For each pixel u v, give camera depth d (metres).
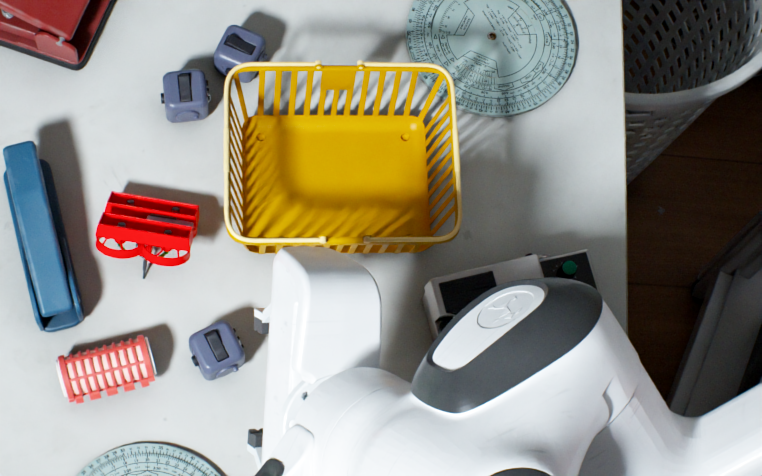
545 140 1.168
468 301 1.061
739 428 0.792
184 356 1.085
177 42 1.166
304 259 0.900
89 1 1.154
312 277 0.878
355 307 0.884
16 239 1.101
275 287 0.928
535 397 0.741
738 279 1.774
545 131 1.170
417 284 1.120
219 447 1.066
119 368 1.045
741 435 0.787
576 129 1.174
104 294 1.094
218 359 1.051
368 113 1.161
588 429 0.748
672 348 1.895
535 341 0.752
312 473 0.817
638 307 1.909
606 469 0.775
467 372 0.752
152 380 1.057
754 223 1.690
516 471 0.706
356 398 0.813
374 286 0.892
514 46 1.185
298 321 0.875
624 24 2.041
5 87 1.140
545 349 0.751
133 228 1.073
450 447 0.728
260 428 1.002
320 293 0.874
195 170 1.132
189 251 1.063
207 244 1.114
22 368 1.070
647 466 0.784
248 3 1.182
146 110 1.145
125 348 1.051
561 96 1.182
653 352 1.891
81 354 1.051
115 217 1.070
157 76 1.155
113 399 1.069
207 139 1.141
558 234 1.143
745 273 1.765
